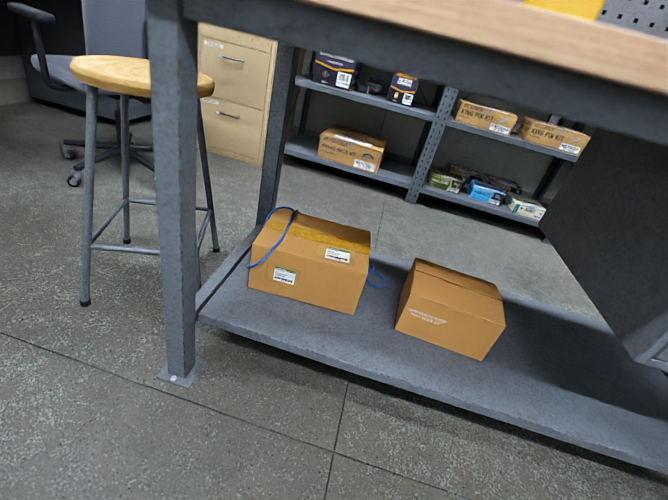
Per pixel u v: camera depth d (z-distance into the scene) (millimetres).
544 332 1033
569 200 865
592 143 839
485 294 884
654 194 609
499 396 791
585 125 2132
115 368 839
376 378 784
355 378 970
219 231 1441
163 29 451
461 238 1892
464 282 912
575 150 1850
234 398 842
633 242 623
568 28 326
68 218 1294
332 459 775
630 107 389
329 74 1946
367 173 2128
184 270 674
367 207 1965
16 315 901
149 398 796
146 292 1069
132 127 2239
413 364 818
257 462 732
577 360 956
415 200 2143
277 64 936
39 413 719
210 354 933
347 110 2427
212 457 721
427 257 1634
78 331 902
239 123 2023
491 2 329
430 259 1625
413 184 2095
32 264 1062
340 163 2151
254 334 800
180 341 778
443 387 779
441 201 2308
